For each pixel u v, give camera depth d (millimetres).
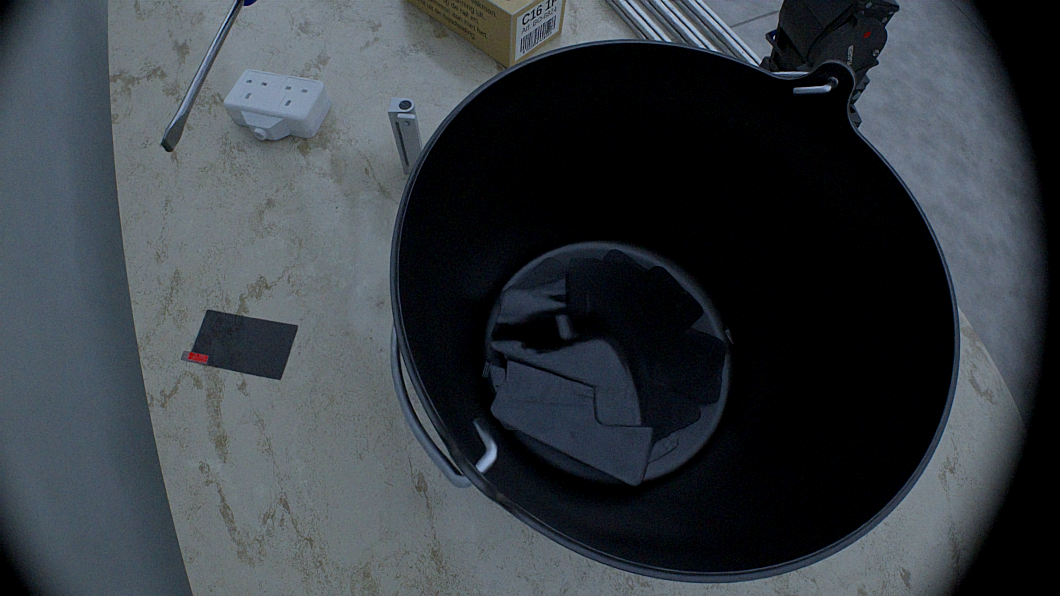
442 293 347
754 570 199
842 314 335
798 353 373
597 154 414
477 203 373
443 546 404
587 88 357
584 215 481
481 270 434
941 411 224
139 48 660
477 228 392
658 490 391
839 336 334
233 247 521
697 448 430
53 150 615
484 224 399
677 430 437
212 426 444
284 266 512
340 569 396
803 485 272
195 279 506
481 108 318
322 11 679
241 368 466
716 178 406
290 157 570
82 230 620
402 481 425
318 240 524
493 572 395
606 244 513
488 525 411
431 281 321
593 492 398
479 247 410
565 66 335
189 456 432
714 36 644
